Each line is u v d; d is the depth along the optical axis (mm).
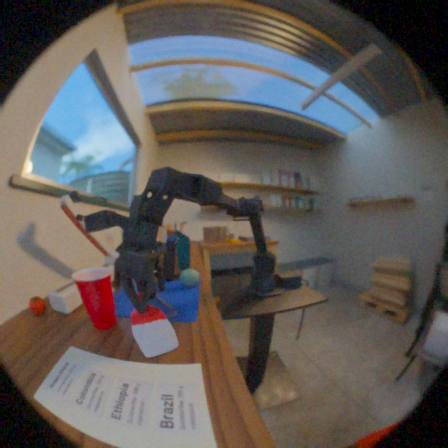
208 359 178
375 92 490
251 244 1706
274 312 451
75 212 288
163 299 372
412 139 497
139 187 1306
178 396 102
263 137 1976
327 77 644
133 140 1090
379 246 1412
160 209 187
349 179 1876
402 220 997
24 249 151
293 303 487
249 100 1227
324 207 2583
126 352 162
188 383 126
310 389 516
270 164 2351
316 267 2062
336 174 2145
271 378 705
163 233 1746
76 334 151
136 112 885
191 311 320
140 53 381
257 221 528
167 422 59
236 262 2313
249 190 2293
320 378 580
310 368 712
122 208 917
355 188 1787
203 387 122
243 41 430
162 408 78
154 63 504
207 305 358
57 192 293
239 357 970
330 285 2160
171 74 719
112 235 755
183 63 578
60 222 338
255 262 667
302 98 1087
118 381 97
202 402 97
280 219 2439
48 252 266
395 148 847
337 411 240
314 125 1506
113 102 556
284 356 920
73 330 157
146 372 131
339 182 2113
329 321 1239
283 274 676
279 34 308
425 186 531
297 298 520
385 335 634
